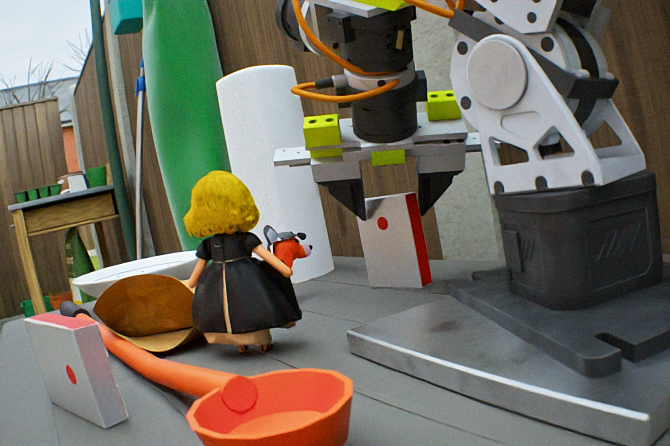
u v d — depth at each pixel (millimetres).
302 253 564
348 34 380
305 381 243
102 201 2117
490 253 643
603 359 194
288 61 1008
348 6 369
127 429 276
